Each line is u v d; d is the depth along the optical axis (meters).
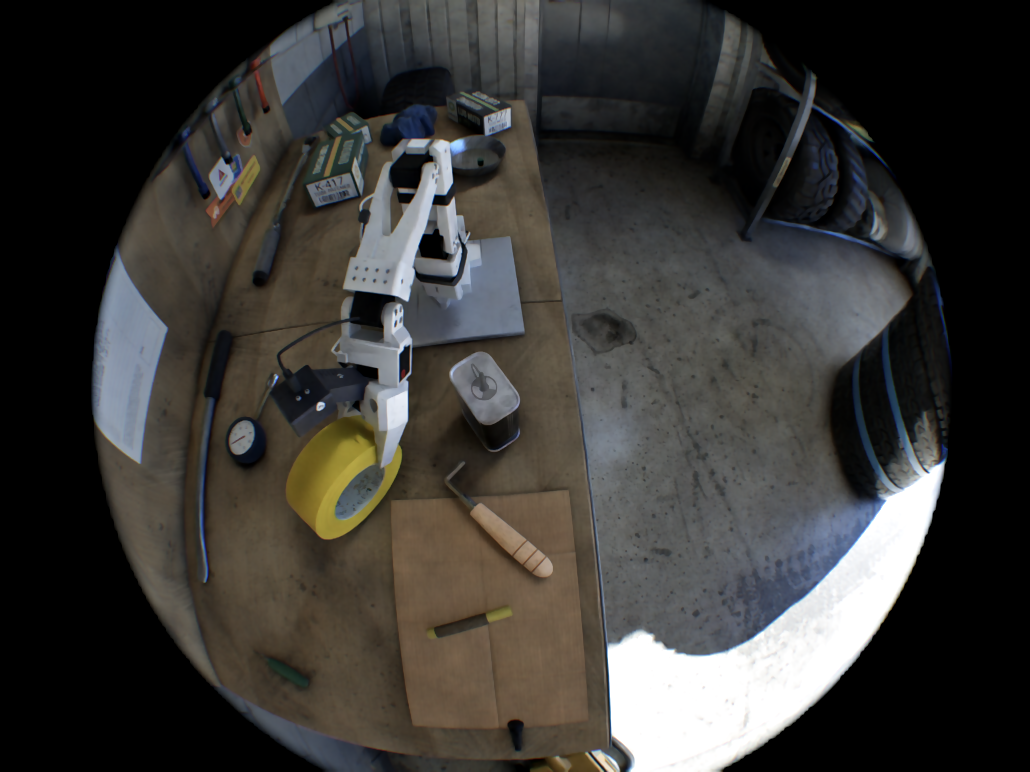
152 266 0.372
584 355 1.558
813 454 1.395
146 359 0.381
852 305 1.713
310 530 0.451
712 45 1.312
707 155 2.055
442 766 0.927
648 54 1.570
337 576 0.430
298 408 0.288
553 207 1.873
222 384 0.527
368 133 0.728
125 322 0.316
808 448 1.406
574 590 0.428
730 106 1.671
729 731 0.935
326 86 0.979
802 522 1.288
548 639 0.405
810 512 1.301
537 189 0.675
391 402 0.349
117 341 0.297
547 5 1.280
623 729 1.007
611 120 2.055
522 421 0.510
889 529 1.220
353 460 0.358
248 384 0.527
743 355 1.568
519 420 0.511
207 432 0.480
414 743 0.341
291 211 0.673
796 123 1.099
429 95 1.094
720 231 1.850
